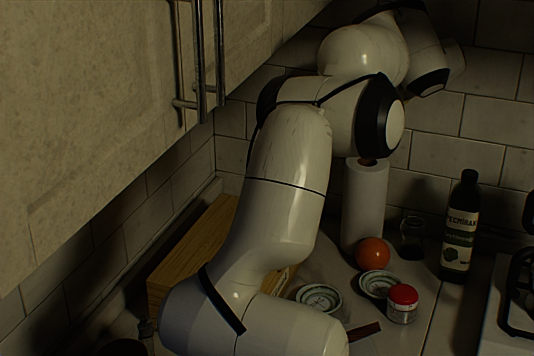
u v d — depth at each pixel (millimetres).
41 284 1199
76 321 1326
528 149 1485
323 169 893
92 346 1354
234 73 998
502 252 1595
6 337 1139
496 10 1373
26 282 1159
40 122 617
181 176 1635
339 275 1545
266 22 1094
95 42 669
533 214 1218
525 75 1412
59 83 629
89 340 1337
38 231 639
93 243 1334
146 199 1500
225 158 1790
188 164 1659
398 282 1499
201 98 816
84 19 646
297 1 1196
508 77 1427
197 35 777
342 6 1485
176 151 1586
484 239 1596
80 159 694
